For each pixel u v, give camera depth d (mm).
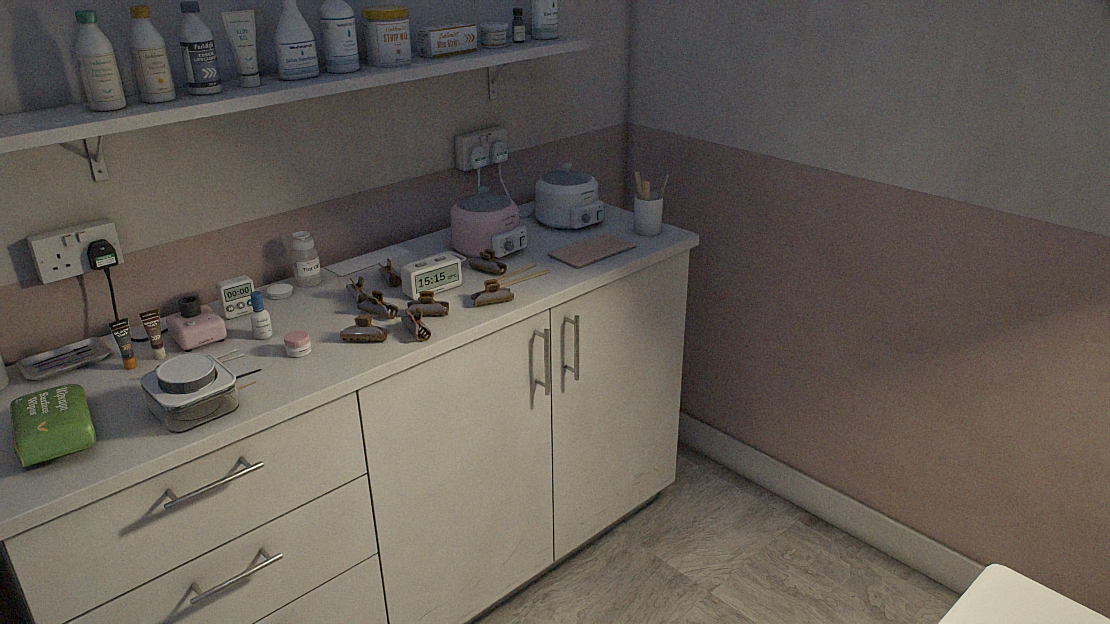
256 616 1624
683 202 2573
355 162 2026
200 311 1701
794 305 2391
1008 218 1889
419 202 2192
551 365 1988
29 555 1286
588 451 2201
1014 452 2050
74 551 1333
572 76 2420
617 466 2317
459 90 2167
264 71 1804
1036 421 1987
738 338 2582
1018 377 1985
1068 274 1834
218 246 1858
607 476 2299
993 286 1961
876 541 2421
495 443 1939
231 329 1750
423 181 2180
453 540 1947
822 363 2383
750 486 2691
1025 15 1739
